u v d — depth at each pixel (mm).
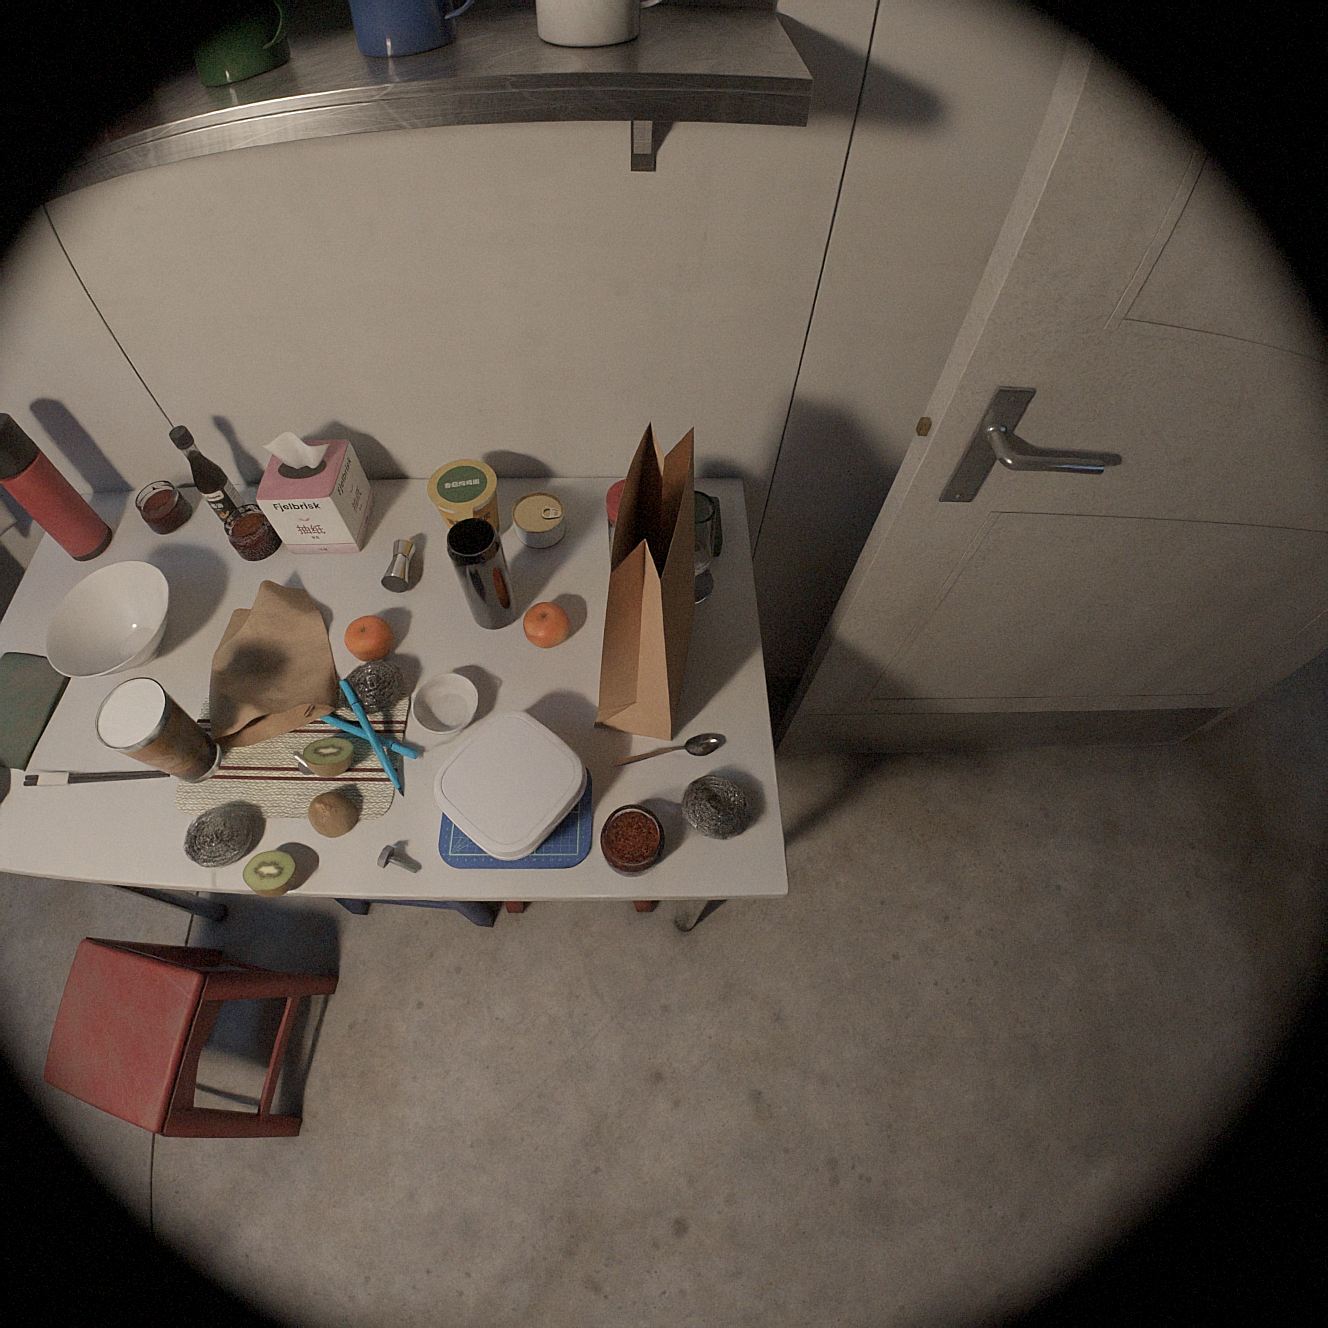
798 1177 1179
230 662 875
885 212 702
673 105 435
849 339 850
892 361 879
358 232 712
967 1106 1237
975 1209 1139
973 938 1405
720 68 423
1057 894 1450
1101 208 505
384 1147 1191
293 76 438
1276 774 1592
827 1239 1122
